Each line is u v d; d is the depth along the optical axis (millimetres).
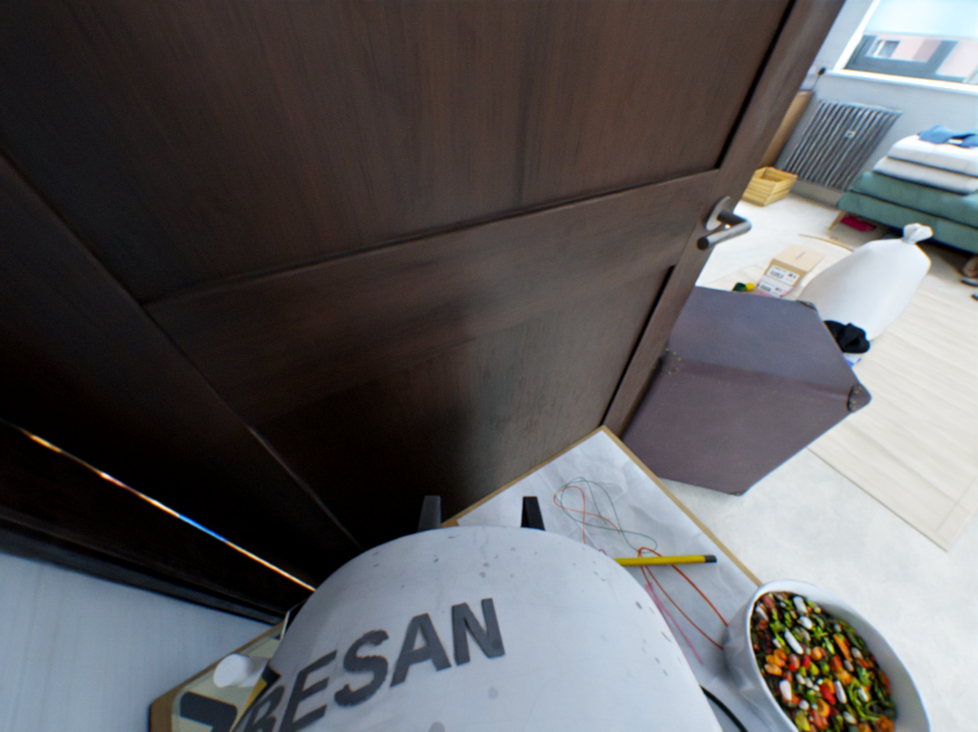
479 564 56
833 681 239
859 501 1293
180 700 256
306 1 196
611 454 411
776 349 932
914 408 1602
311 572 617
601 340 660
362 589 55
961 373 1773
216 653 350
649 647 50
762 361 898
